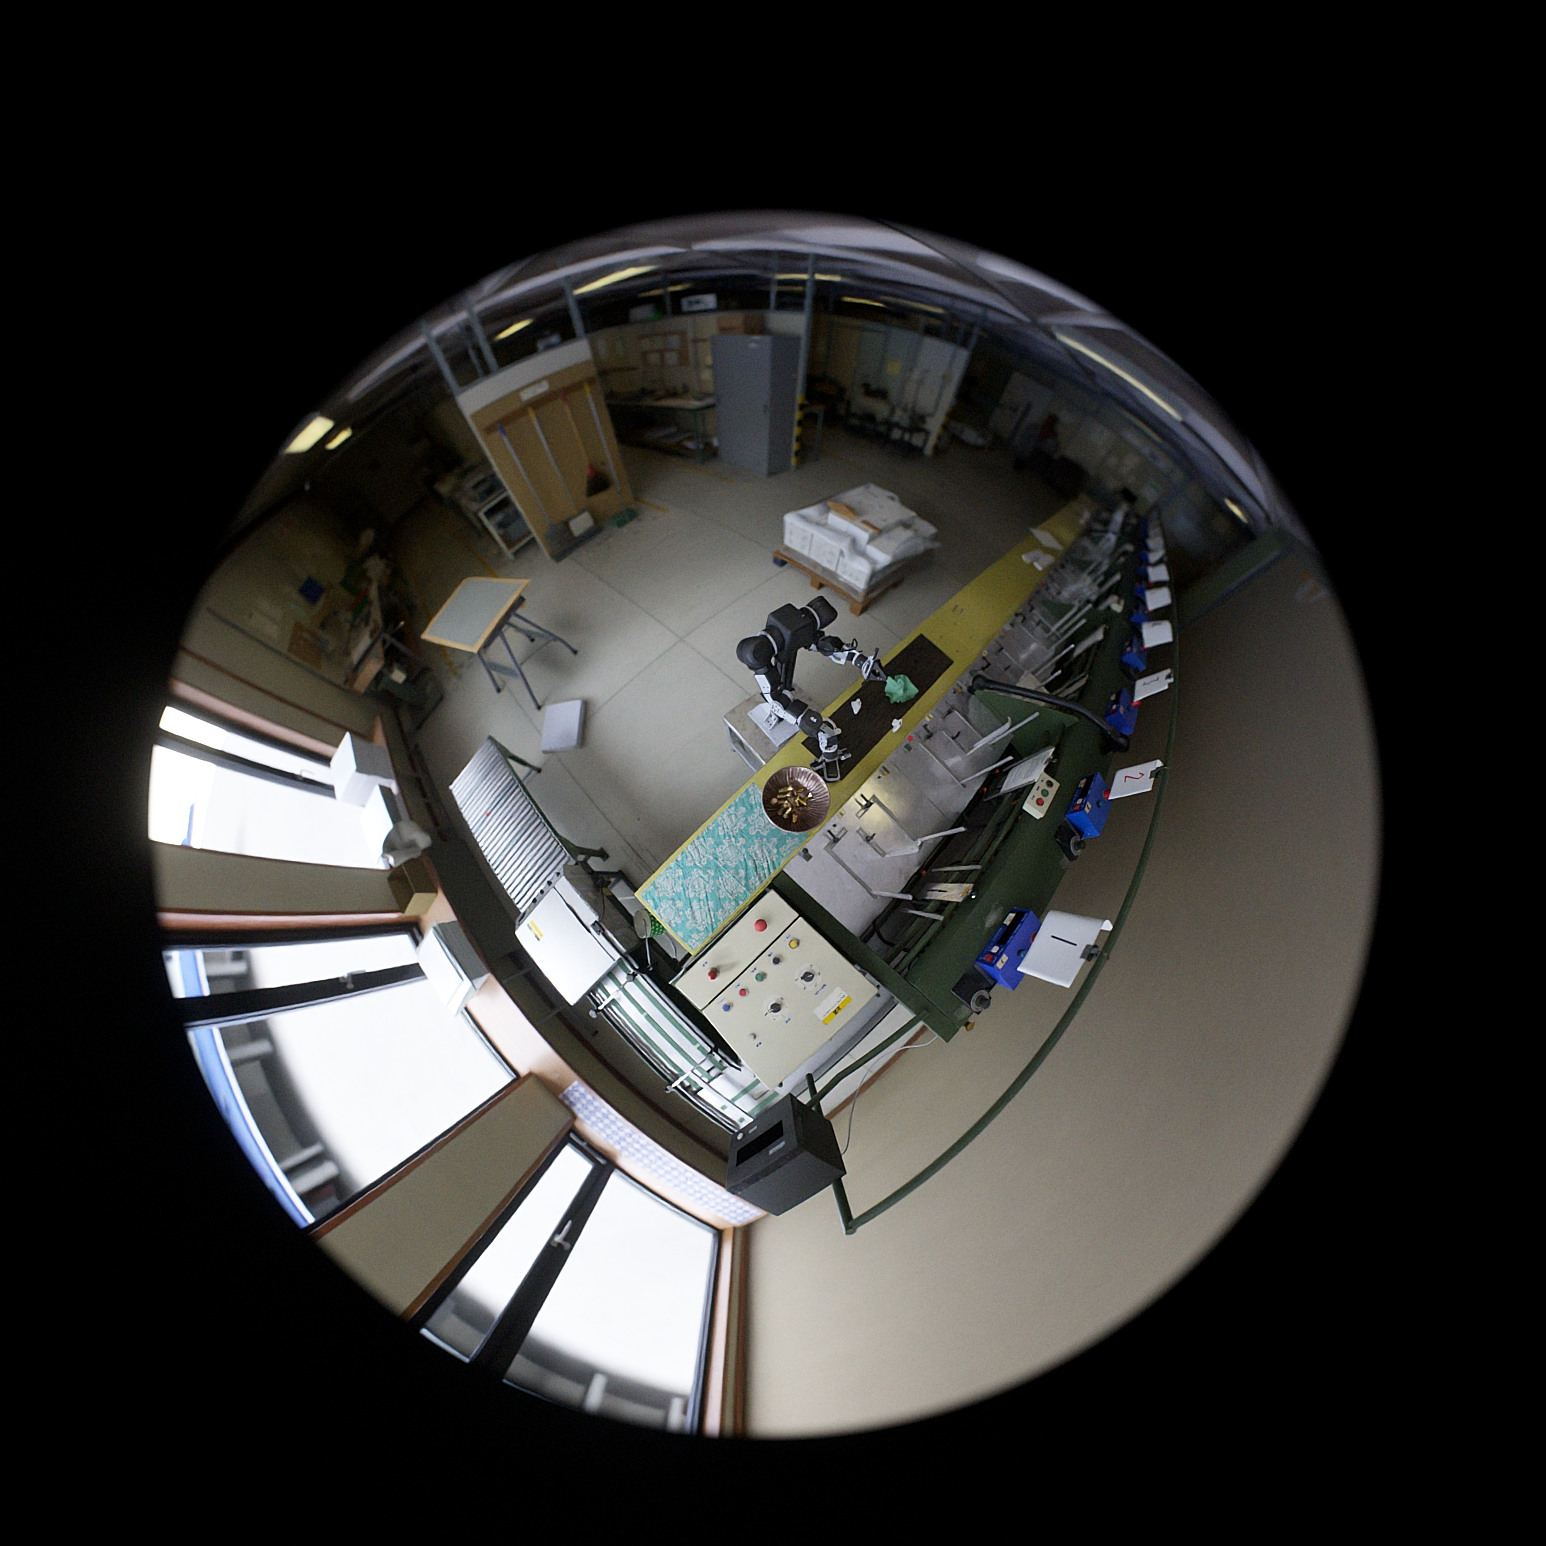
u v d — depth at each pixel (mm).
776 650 1024
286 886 533
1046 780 913
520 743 2182
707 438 2786
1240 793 638
